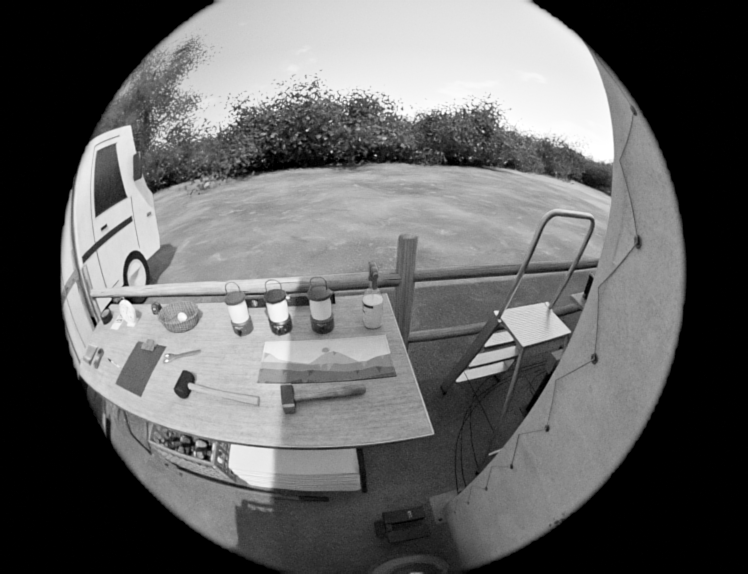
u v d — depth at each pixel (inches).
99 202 55.48
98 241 58.44
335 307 48.58
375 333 42.46
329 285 56.02
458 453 49.18
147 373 29.20
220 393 28.41
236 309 38.54
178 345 36.63
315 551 25.70
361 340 40.82
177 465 36.32
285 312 40.64
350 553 26.28
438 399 64.19
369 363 36.60
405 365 36.35
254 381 32.59
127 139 66.09
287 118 409.09
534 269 62.58
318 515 35.35
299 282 55.30
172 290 51.52
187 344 37.22
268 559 18.86
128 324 38.09
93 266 55.11
